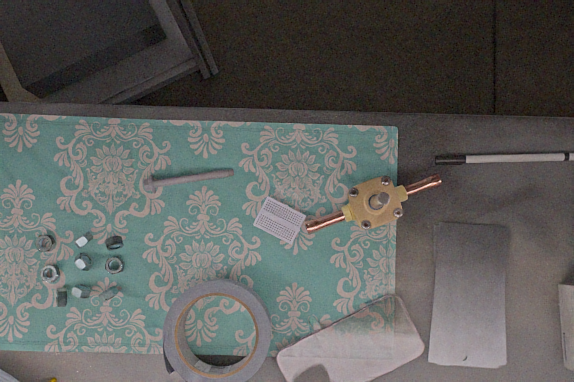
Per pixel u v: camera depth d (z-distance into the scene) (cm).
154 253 67.9
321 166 68.4
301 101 159.9
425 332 67.6
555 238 68.1
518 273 67.9
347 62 160.4
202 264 67.9
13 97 146.0
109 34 135.3
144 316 67.6
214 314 67.6
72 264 67.9
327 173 68.3
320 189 68.2
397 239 68.1
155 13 142.1
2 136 68.6
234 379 62.7
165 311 67.6
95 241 68.0
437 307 67.2
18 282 67.8
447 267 67.5
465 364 66.9
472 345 67.0
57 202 68.2
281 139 68.5
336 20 160.9
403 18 160.9
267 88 160.1
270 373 67.4
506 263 67.5
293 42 160.7
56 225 68.1
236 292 63.2
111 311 67.6
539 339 67.5
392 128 68.6
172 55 145.3
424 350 67.5
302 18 161.0
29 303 67.7
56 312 67.6
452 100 159.8
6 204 68.3
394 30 160.8
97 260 67.9
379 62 160.3
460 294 67.3
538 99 159.7
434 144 68.7
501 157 67.7
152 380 67.4
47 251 67.0
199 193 68.3
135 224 68.1
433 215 68.2
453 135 68.7
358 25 160.9
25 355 67.6
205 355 67.5
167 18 145.8
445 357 67.0
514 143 68.6
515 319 67.6
